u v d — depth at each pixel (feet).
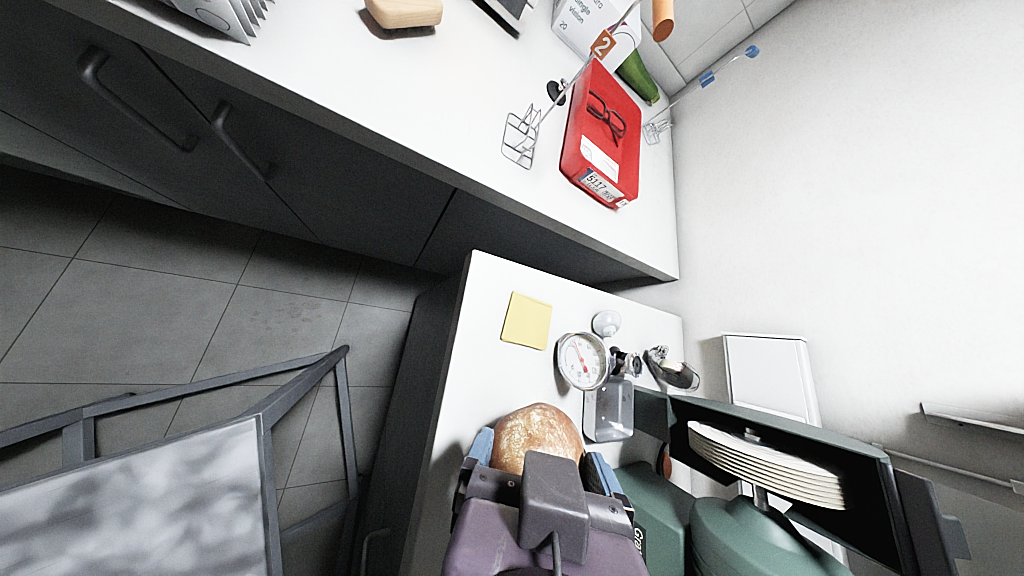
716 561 0.694
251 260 2.616
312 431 2.662
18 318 1.863
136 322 2.153
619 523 0.386
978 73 1.015
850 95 1.324
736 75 1.890
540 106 1.289
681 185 2.062
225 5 0.566
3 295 1.846
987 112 0.977
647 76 1.856
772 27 1.751
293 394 1.211
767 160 1.578
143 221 2.263
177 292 2.305
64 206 2.049
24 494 0.626
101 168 1.576
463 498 0.434
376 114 0.814
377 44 0.855
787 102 1.562
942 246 0.989
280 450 2.507
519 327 0.967
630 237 1.574
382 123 0.820
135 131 1.114
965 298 0.924
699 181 1.935
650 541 0.848
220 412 2.331
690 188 1.986
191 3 0.549
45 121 1.143
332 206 1.624
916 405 0.954
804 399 1.123
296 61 0.712
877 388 1.036
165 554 0.723
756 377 1.280
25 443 1.802
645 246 1.662
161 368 2.186
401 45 0.904
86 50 0.708
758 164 1.616
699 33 1.901
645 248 1.658
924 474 0.908
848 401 1.090
